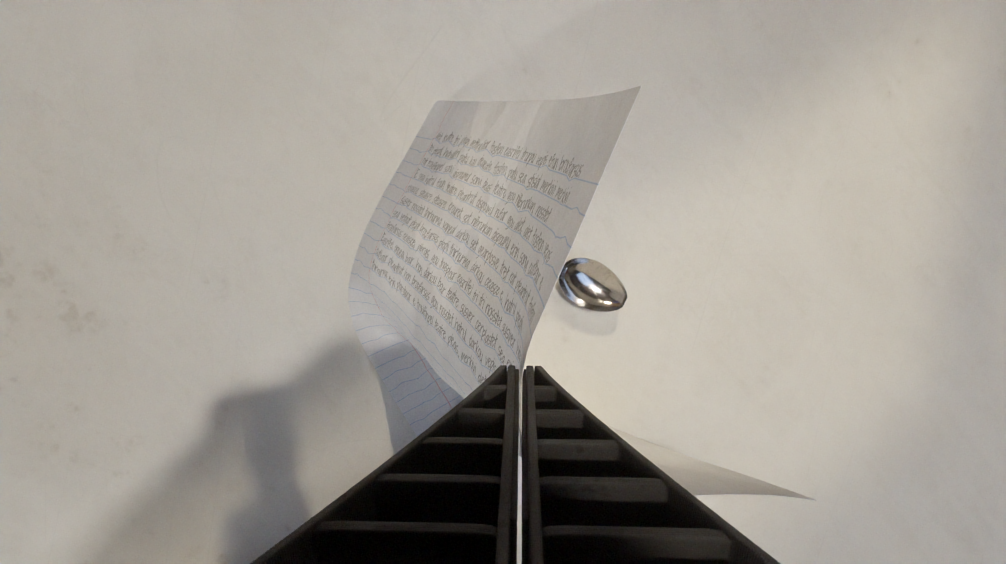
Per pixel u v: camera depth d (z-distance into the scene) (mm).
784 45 341
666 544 83
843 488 378
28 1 291
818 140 350
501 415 123
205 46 303
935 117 357
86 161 303
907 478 383
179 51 302
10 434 313
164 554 330
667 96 336
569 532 84
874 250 362
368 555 85
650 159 339
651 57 332
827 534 380
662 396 356
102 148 303
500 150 227
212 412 324
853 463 377
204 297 317
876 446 378
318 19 309
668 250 346
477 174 239
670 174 341
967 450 386
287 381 328
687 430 360
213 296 318
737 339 358
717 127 341
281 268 320
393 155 321
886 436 378
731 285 353
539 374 148
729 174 345
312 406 331
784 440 369
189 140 308
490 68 322
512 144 218
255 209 315
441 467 112
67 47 296
